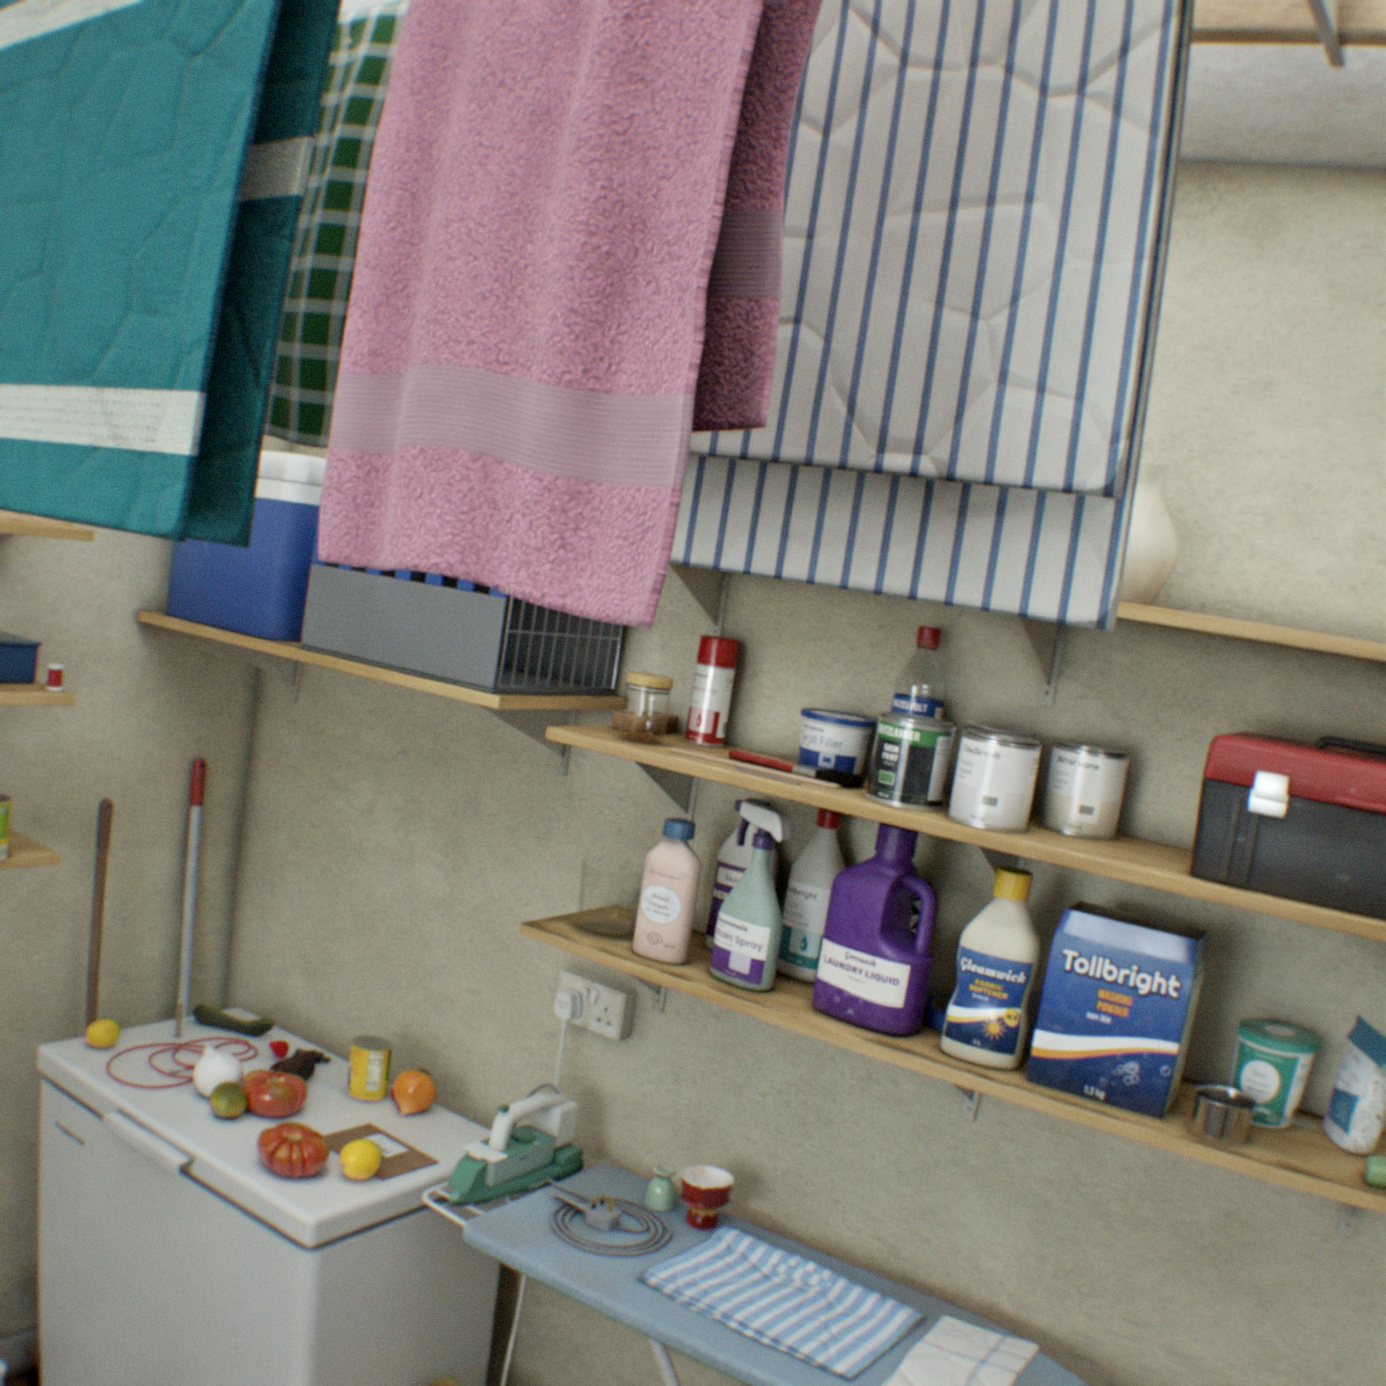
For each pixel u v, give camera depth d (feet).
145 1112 7.288
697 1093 7.583
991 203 2.380
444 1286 7.451
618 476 2.009
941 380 2.432
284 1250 6.612
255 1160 6.995
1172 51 2.196
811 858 6.911
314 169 3.365
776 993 6.634
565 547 2.042
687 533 2.807
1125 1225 6.268
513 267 2.092
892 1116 6.944
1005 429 2.362
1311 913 5.084
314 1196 6.730
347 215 3.270
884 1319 6.138
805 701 7.261
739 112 1.966
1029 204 2.341
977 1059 5.962
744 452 2.650
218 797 9.479
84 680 8.397
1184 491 6.205
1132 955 5.620
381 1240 6.941
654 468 1.958
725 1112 7.483
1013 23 2.356
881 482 2.579
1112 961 5.660
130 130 2.655
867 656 7.072
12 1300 8.454
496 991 8.379
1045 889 6.539
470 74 2.147
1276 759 5.237
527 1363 8.237
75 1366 7.778
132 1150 7.329
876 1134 6.990
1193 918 6.150
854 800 6.166
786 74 1.943
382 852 8.921
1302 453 5.911
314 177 3.363
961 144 2.411
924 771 6.131
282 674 9.282
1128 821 6.328
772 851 7.141
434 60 2.217
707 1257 6.559
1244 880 5.282
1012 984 5.907
